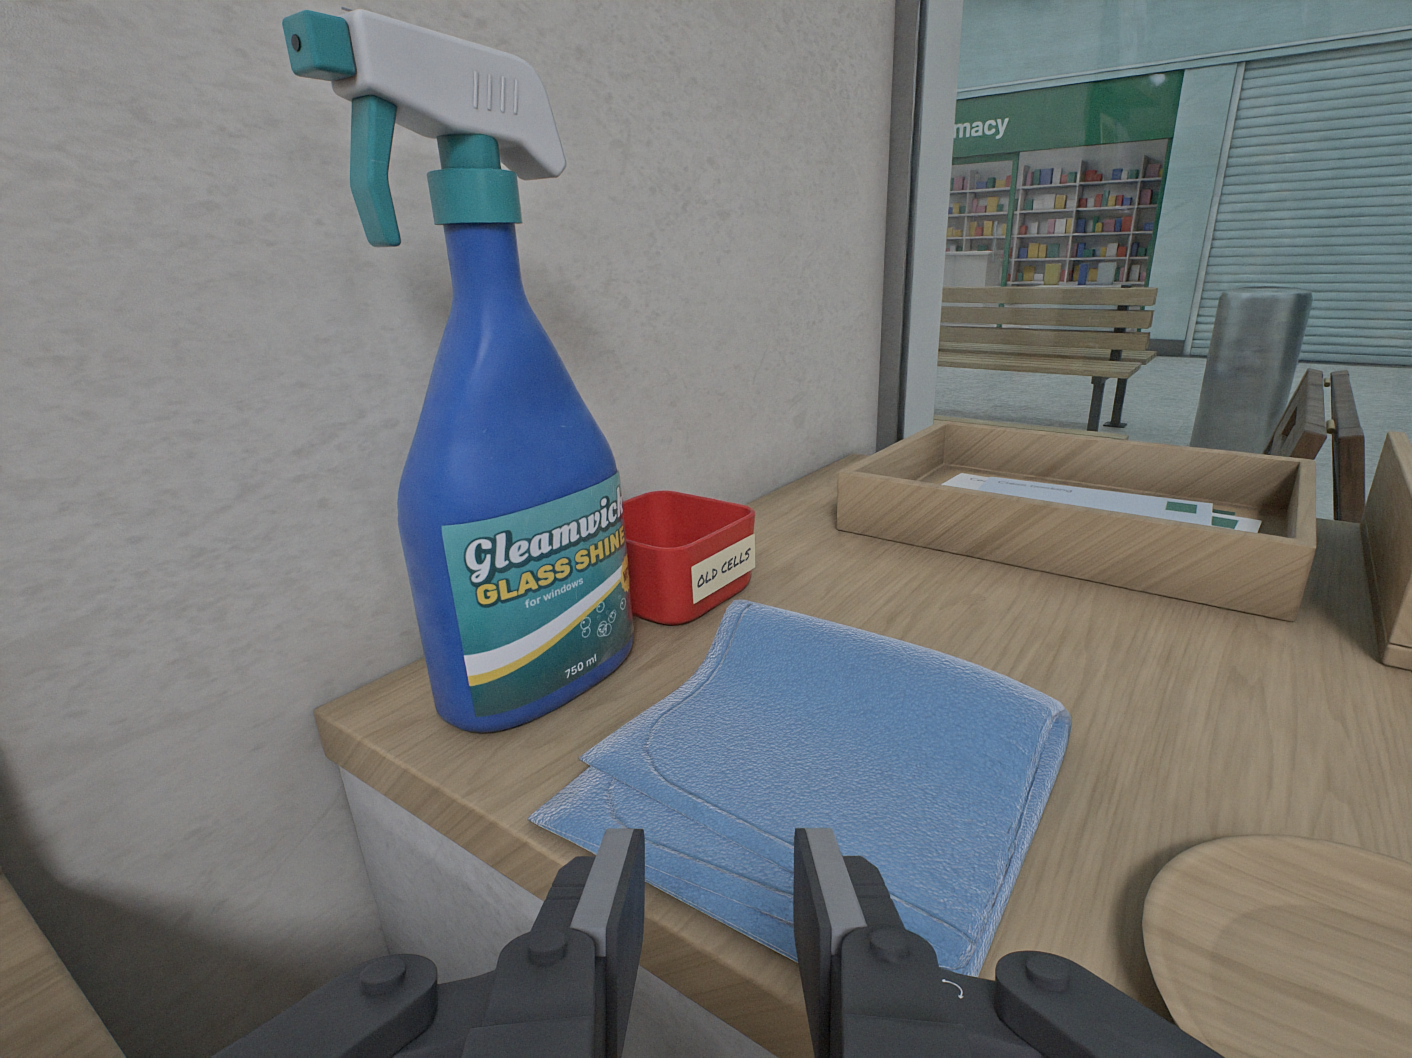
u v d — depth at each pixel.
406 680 0.374
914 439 0.628
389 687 0.369
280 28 0.292
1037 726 0.282
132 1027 0.318
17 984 0.221
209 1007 0.343
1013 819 0.262
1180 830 0.266
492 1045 0.072
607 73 0.424
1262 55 6.446
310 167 0.310
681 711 0.327
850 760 0.292
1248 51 6.480
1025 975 0.092
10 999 0.216
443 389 0.292
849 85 0.631
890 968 0.093
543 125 0.296
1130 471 0.605
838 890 0.115
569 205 0.420
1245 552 0.409
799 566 0.496
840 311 0.693
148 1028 0.324
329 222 0.320
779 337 0.619
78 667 0.279
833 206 0.648
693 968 0.233
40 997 0.217
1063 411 5.180
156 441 0.285
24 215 0.244
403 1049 0.086
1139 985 0.212
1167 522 0.428
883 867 0.243
